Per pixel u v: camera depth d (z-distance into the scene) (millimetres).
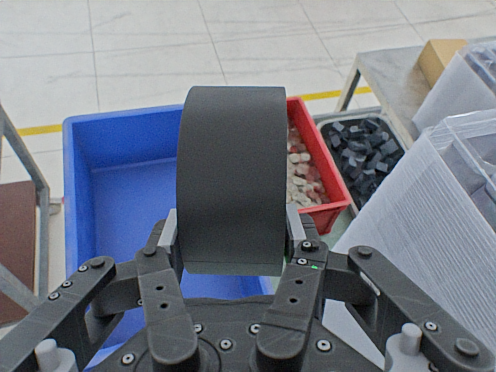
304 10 2323
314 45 2144
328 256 154
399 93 1042
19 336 113
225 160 160
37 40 1944
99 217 601
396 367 108
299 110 664
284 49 2100
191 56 1995
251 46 2088
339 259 151
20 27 1982
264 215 160
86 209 545
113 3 2177
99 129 576
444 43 1066
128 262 155
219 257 173
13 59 1853
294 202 584
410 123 982
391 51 1142
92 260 145
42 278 1149
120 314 151
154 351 96
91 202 595
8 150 1565
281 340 98
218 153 160
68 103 1736
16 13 2037
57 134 1634
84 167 588
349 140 680
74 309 124
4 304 1079
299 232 164
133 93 1809
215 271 186
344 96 1232
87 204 560
